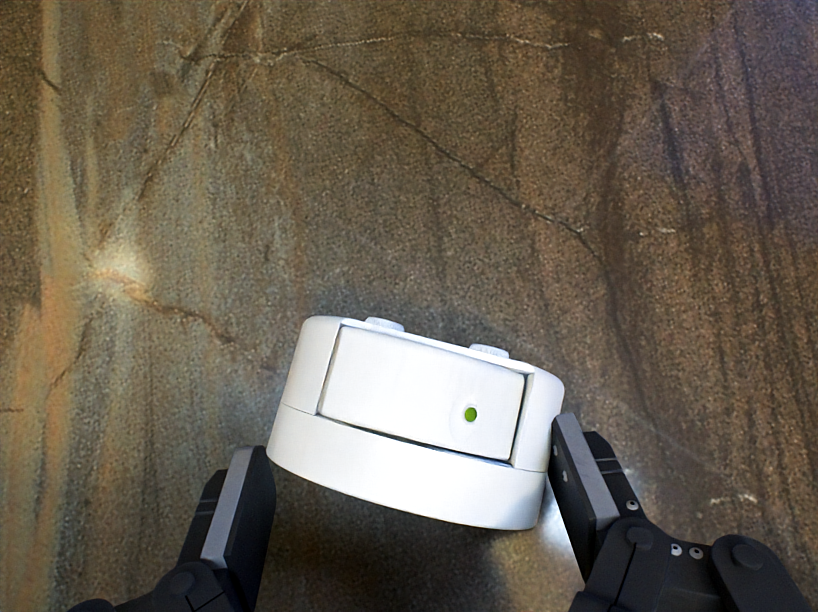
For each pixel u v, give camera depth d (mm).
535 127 230
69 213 225
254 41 236
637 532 118
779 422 213
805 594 204
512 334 218
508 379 144
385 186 227
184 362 216
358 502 209
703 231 224
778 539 207
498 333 218
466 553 206
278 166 228
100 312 219
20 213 225
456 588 204
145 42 236
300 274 221
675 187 226
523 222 224
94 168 228
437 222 224
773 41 236
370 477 132
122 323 219
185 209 225
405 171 228
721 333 218
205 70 234
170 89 233
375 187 227
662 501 209
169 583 118
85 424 213
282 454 147
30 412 214
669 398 214
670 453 211
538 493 151
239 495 141
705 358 217
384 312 219
